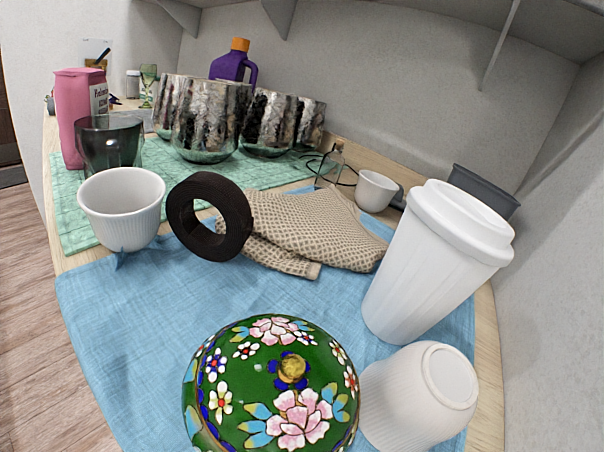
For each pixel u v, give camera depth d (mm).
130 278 163
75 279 137
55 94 184
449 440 114
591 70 204
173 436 87
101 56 638
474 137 431
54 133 345
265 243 234
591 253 136
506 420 129
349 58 533
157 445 80
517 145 377
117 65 749
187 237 199
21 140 563
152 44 816
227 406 71
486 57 352
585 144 195
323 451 68
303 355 95
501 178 420
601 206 141
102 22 590
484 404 142
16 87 463
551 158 287
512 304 235
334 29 521
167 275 180
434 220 126
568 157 232
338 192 388
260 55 686
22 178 1329
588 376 85
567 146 243
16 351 525
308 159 565
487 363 182
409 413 95
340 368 97
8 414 359
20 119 527
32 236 980
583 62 226
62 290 126
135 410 89
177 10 686
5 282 696
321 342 107
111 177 175
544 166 306
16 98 481
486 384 160
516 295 237
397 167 550
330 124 636
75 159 242
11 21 338
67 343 669
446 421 85
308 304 202
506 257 112
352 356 167
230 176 367
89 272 149
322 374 89
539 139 344
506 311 240
